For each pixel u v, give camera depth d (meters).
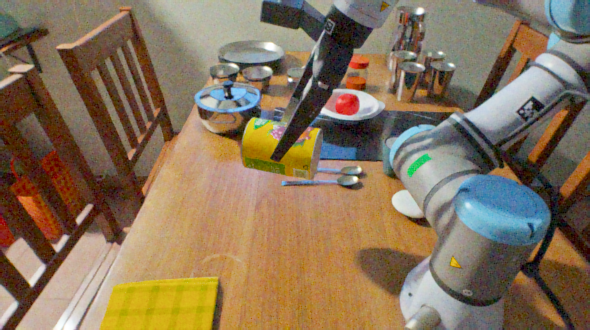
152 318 0.451
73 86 1.454
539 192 1.791
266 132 0.483
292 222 0.606
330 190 0.678
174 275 0.512
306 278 0.515
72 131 1.585
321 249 0.560
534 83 0.415
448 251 0.387
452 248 0.380
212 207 0.630
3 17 1.181
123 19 1.055
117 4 1.264
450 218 0.381
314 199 0.655
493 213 0.338
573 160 1.677
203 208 0.627
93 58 0.888
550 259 0.556
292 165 0.477
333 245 0.567
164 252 0.545
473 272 0.369
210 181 0.689
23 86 0.677
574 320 0.472
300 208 0.635
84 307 0.785
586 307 0.488
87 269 1.395
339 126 0.871
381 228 0.601
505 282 0.371
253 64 1.111
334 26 0.360
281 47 1.225
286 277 0.515
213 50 1.365
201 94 0.841
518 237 0.327
